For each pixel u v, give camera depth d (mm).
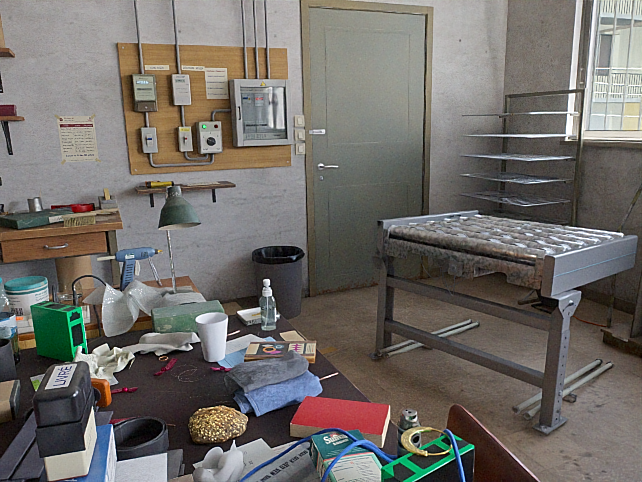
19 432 950
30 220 2717
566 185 4050
